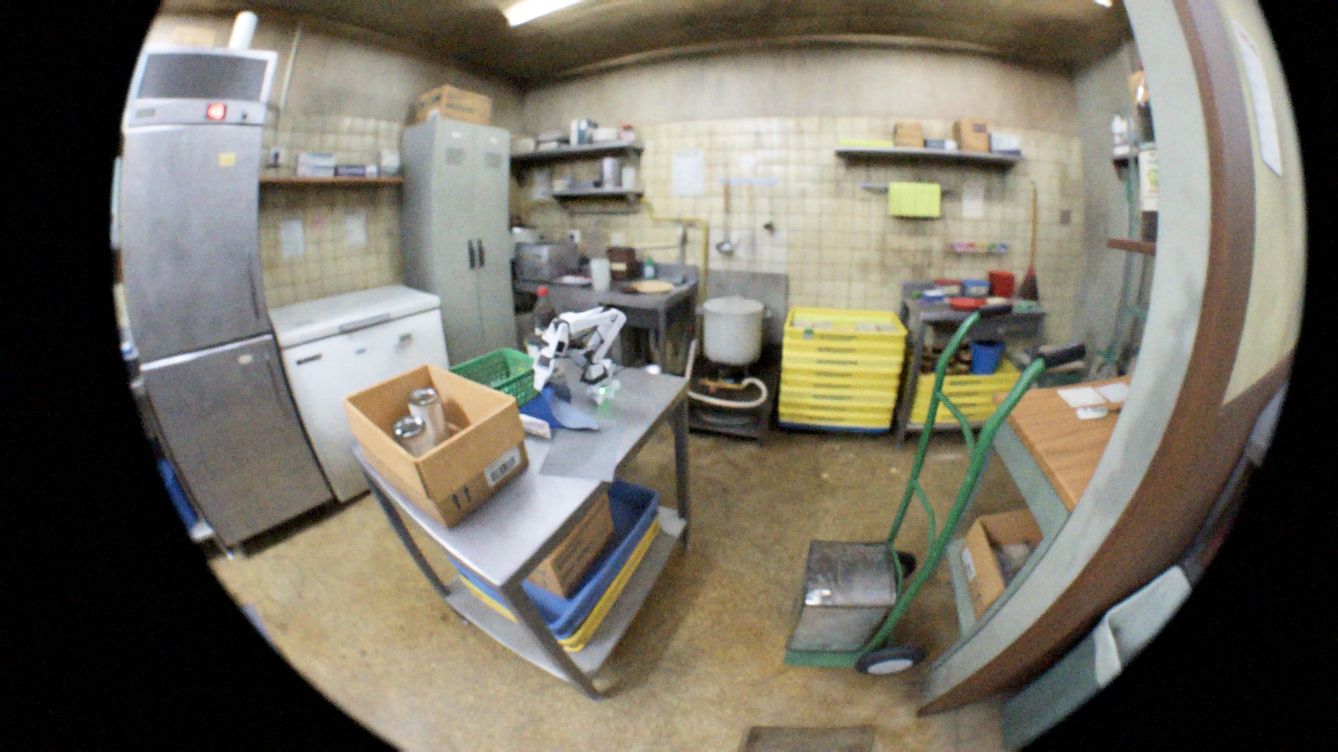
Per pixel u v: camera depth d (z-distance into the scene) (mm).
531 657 398
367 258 1518
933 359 1779
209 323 322
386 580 513
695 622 721
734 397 1867
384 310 1181
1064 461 393
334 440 801
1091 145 1420
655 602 798
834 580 623
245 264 518
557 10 1678
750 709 371
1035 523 595
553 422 739
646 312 2008
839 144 1919
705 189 2341
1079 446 410
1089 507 233
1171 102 166
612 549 792
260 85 495
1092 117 1362
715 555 1035
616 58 2461
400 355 1241
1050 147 1626
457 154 1713
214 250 374
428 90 1835
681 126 2354
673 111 2363
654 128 2412
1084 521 228
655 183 2441
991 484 1137
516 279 2254
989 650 225
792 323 1961
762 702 395
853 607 525
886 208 2019
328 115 1169
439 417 564
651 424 777
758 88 2184
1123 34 838
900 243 2010
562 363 935
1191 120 134
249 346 496
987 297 1705
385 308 1200
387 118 1572
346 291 1367
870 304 2089
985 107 1758
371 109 1448
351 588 372
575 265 2409
